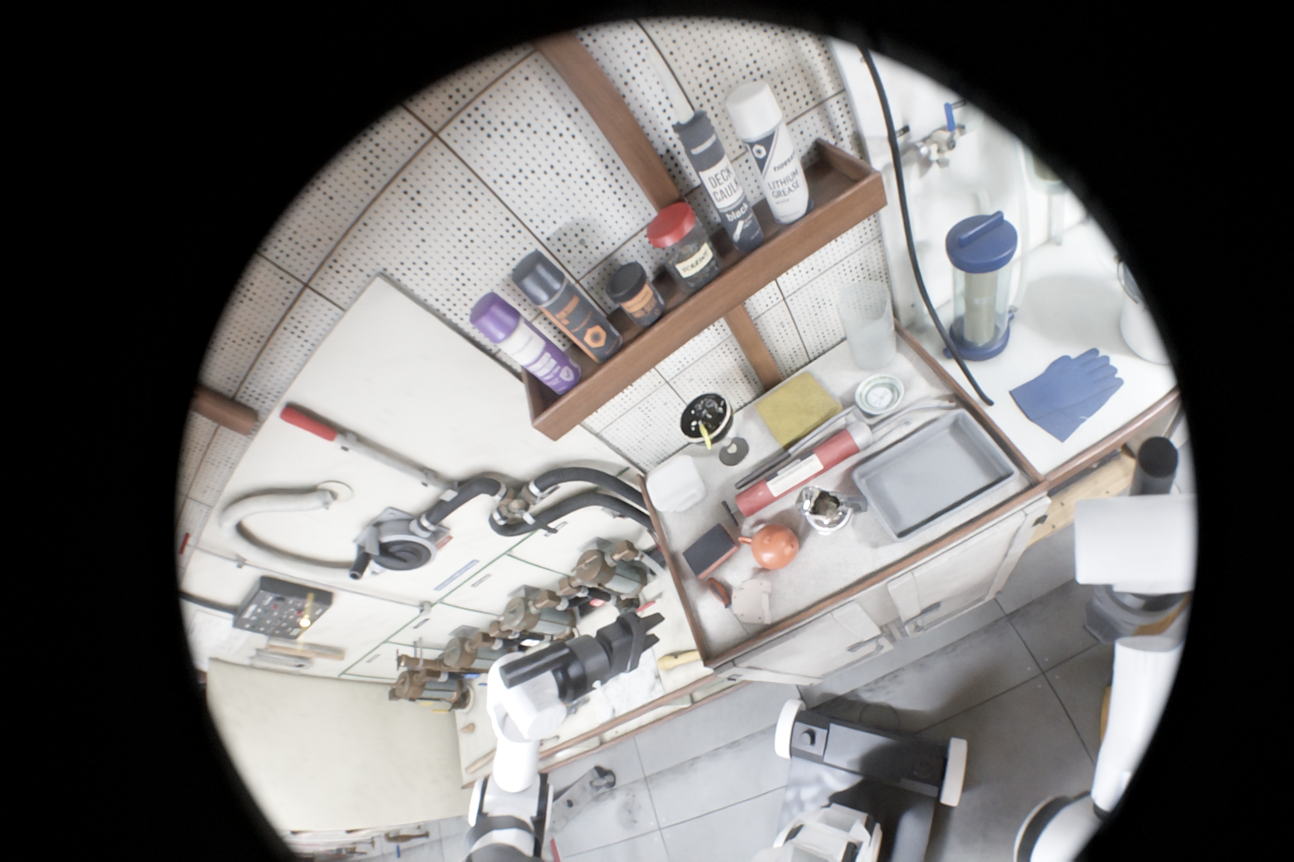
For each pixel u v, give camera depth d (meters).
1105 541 0.275
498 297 0.635
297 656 1.373
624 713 1.536
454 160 0.532
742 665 0.887
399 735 1.719
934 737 1.391
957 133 0.628
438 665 1.543
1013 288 0.946
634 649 0.726
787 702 1.524
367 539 0.959
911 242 0.783
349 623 1.320
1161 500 0.258
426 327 0.700
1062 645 1.290
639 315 0.712
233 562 0.909
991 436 0.769
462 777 1.857
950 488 0.774
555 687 0.617
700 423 0.912
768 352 0.977
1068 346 0.846
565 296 0.646
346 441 0.787
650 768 1.839
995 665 1.372
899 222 0.804
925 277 0.937
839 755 1.349
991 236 0.699
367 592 1.225
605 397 0.742
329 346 0.659
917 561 0.753
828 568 0.841
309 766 1.353
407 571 1.113
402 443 0.868
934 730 1.398
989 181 0.765
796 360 1.062
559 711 0.602
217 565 0.922
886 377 0.889
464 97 0.468
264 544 0.937
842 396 0.946
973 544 0.736
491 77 0.458
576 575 1.358
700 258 0.650
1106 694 1.158
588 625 1.743
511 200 0.602
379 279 0.610
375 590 1.230
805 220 0.593
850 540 0.838
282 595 1.037
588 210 0.651
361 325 0.654
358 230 0.554
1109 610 0.362
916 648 1.511
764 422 1.022
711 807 1.664
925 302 0.863
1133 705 0.258
